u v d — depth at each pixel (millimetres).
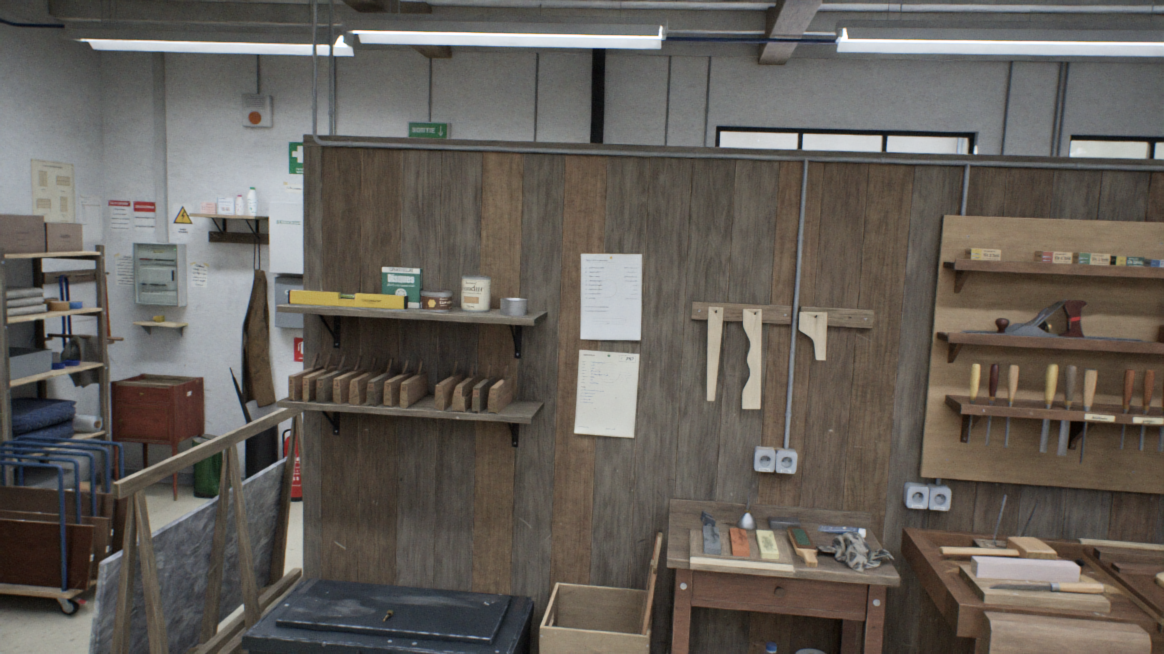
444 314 2847
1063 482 2918
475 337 3122
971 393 2767
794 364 3009
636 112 5314
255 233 5646
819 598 2659
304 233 3146
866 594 2642
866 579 2594
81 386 5625
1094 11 4523
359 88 5483
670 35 5239
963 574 2531
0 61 4845
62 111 5332
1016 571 2473
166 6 5098
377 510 3240
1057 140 5072
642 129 5322
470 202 3066
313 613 2912
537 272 3069
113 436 5553
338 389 2930
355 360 3181
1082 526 2967
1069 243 2828
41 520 4089
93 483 4070
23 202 5059
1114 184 2830
